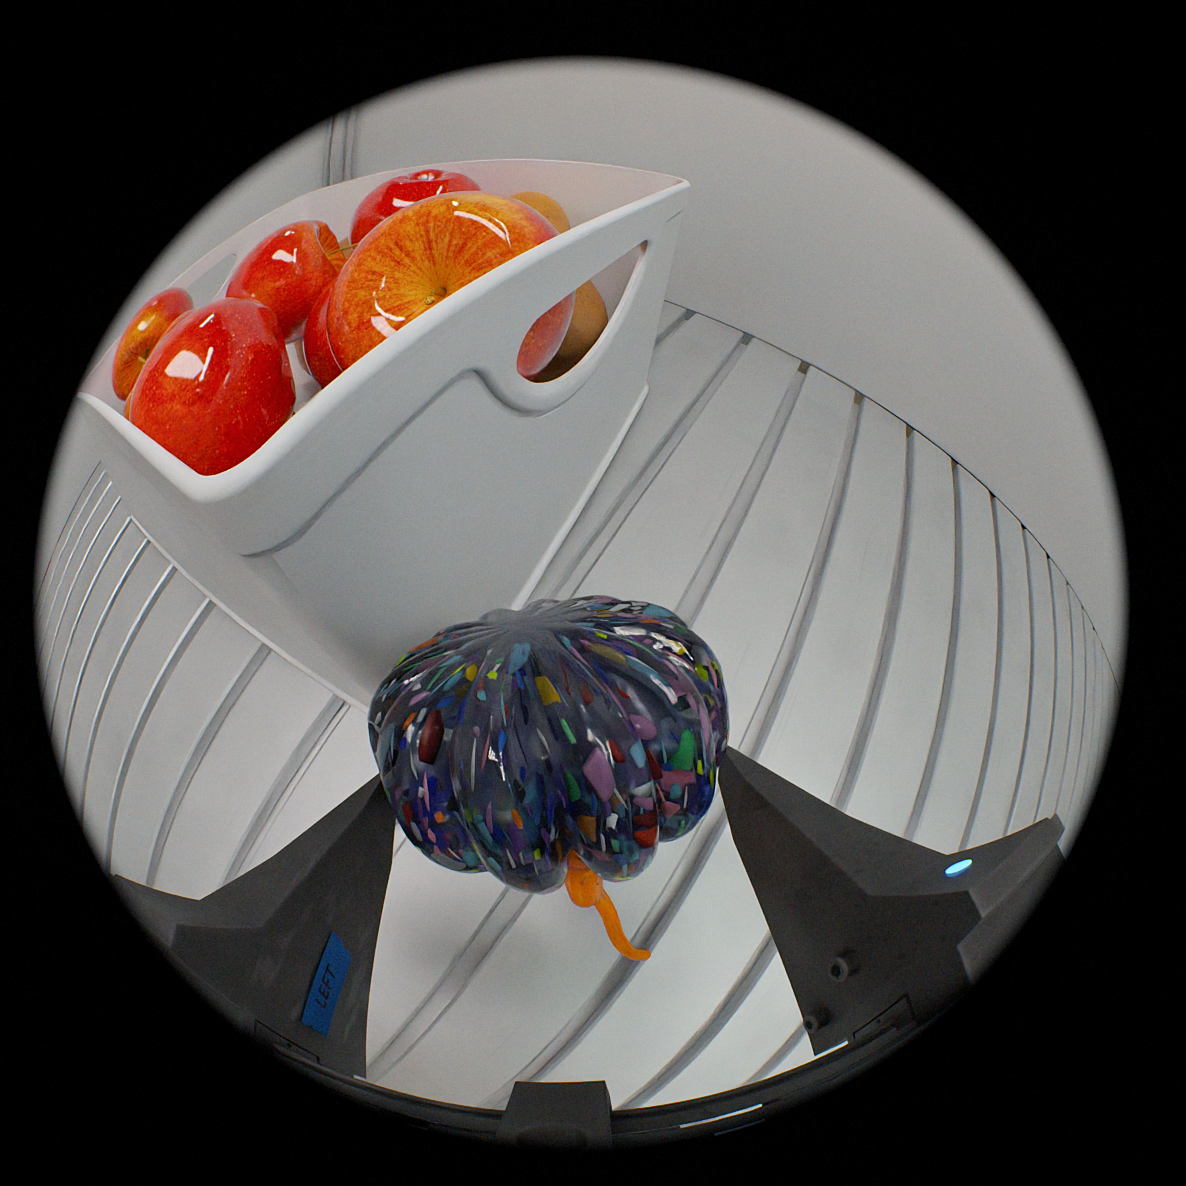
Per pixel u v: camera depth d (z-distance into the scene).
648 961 0.157
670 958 0.157
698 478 0.271
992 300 0.169
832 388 0.336
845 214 0.211
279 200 0.284
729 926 0.164
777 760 0.200
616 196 0.189
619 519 0.268
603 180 0.180
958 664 0.228
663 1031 0.138
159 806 0.155
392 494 0.094
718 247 0.304
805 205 0.226
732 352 0.355
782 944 0.072
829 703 0.214
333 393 0.064
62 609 0.190
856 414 0.343
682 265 0.336
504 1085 0.116
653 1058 0.129
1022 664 0.231
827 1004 0.051
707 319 0.365
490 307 0.087
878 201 0.176
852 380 0.337
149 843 0.141
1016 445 0.256
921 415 0.315
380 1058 0.120
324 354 0.159
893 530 0.269
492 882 0.170
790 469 0.283
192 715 0.184
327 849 0.070
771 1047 0.127
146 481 0.090
